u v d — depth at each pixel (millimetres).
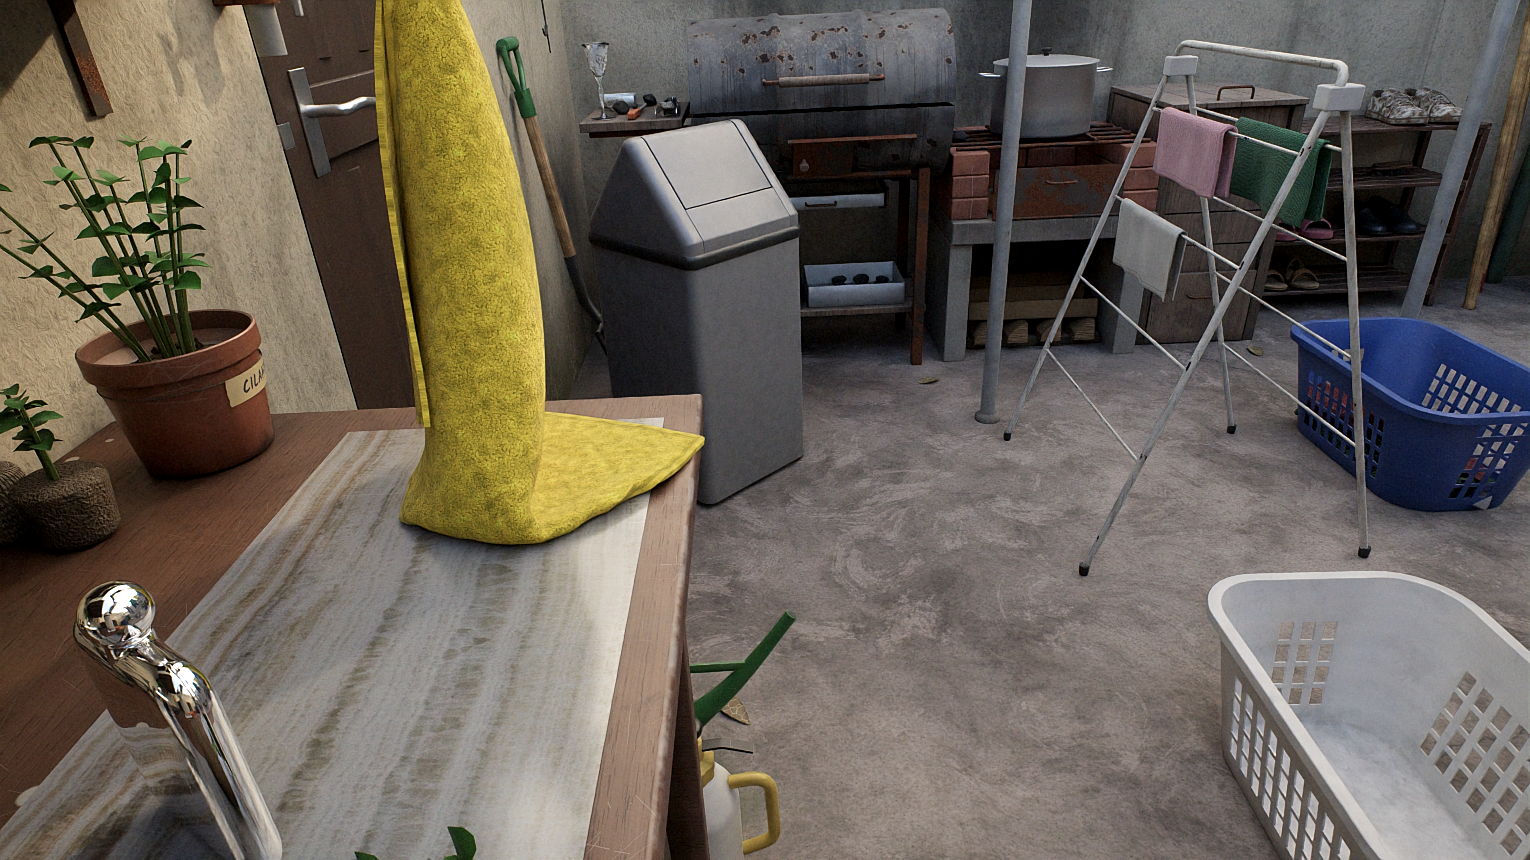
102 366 640
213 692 335
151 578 581
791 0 2865
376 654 502
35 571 594
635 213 1890
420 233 562
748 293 1971
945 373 2765
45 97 756
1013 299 2989
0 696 487
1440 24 2932
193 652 511
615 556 578
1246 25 2923
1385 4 2901
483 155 550
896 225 3214
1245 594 1368
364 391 1341
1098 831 1286
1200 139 1743
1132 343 2826
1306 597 1369
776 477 2235
